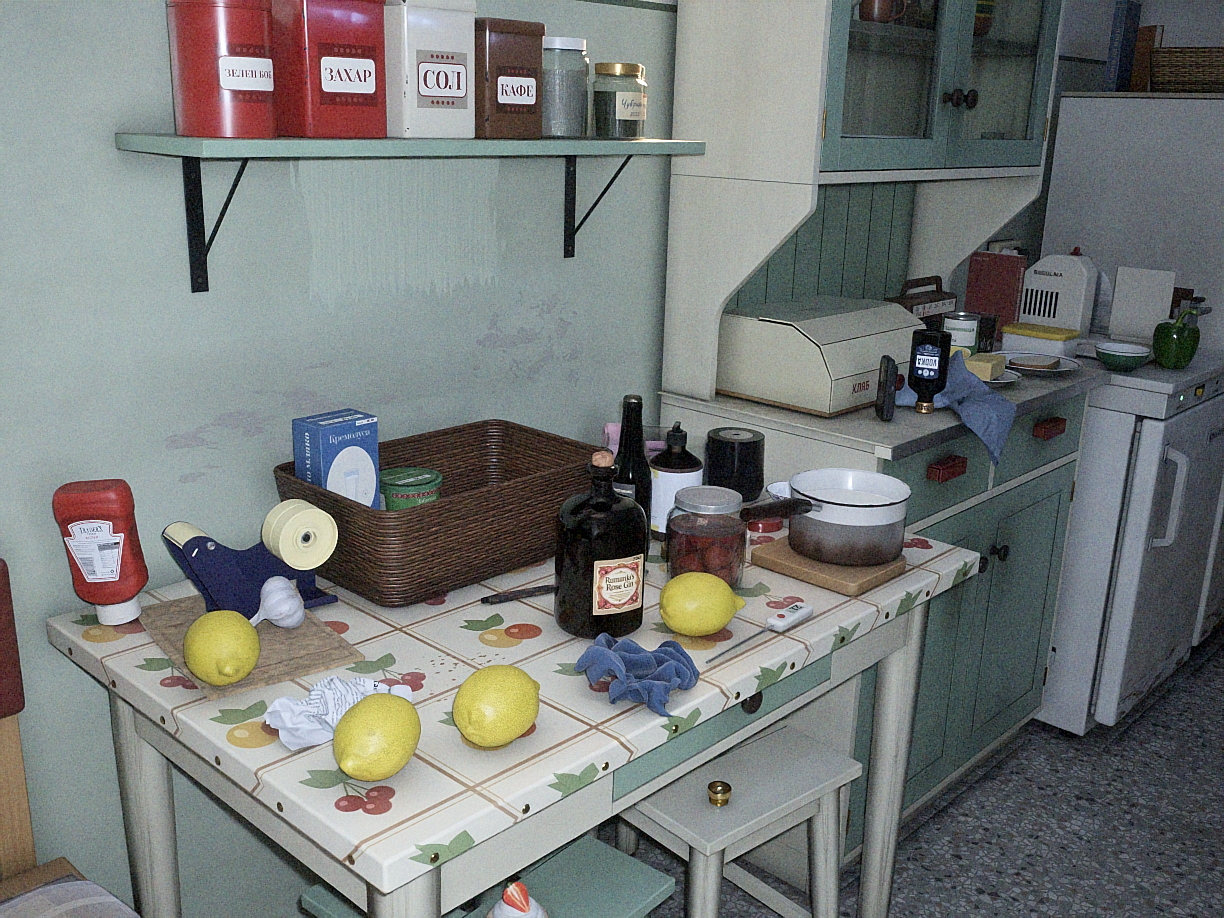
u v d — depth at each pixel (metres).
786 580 1.570
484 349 1.819
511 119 1.582
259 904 1.734
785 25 1.815
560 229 1.881
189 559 1.310
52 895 1.295
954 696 2.275
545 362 1.921
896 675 1.720
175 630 1.358
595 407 2.033
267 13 1.289
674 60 1.988
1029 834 2.328
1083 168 2.936
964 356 2.350
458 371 1.790
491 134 1.562
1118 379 2.435
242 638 1.212
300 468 1.526
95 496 1.317
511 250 1.815
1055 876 2.201
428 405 1.762
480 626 1.403
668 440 1.671
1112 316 2.735
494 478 1.815
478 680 1.123
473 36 1.501
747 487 1.861
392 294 1.669
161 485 1.476
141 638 1.345
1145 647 2.637
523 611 1.448
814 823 1.748
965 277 2.922
